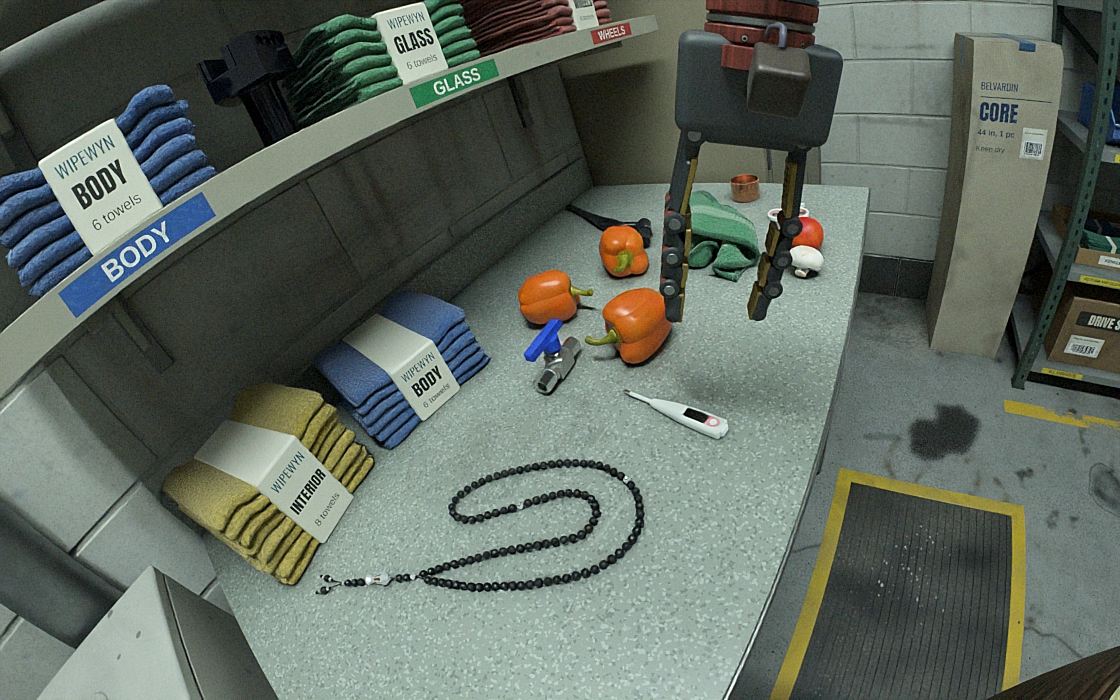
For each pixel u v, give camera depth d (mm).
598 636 301
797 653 880
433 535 415
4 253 269
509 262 872
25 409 306
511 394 555
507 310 723
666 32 776
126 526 415
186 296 469
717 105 221
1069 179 1006
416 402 542
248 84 307
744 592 296
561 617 320
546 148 985
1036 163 881
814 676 823
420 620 343
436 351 548
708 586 309
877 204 1546
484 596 350
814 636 899
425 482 475
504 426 513
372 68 394
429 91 405
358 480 492
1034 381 1168
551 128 985
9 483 285
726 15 191
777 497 349
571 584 341
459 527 415
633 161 1029
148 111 242
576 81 960
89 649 270
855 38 1207
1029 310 1267
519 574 360
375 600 367
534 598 339
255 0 439
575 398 517
